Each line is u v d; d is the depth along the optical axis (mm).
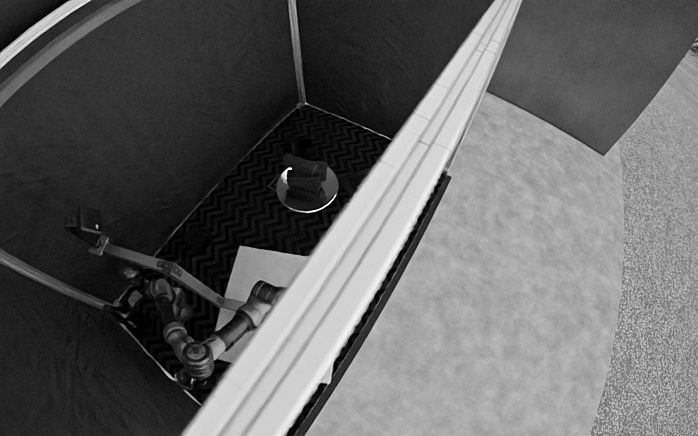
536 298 1909
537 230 2198
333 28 1178
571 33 2024
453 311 1887
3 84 203
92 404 452
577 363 1640
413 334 1816
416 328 1835
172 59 839
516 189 2406
